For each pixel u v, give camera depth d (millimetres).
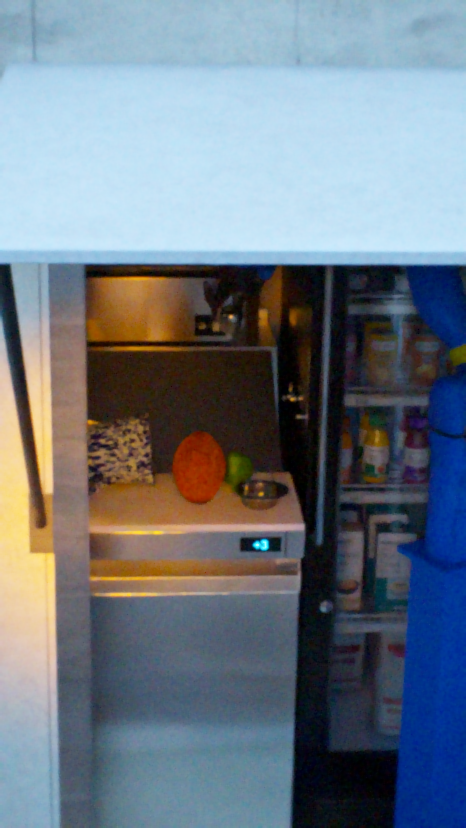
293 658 3009
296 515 2947
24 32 1679
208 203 1246
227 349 3428
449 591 2689
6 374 1803
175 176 1312
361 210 1241
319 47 1706
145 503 2991
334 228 1198
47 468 1845
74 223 1191
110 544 2891
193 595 2950
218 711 3036
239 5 1685
